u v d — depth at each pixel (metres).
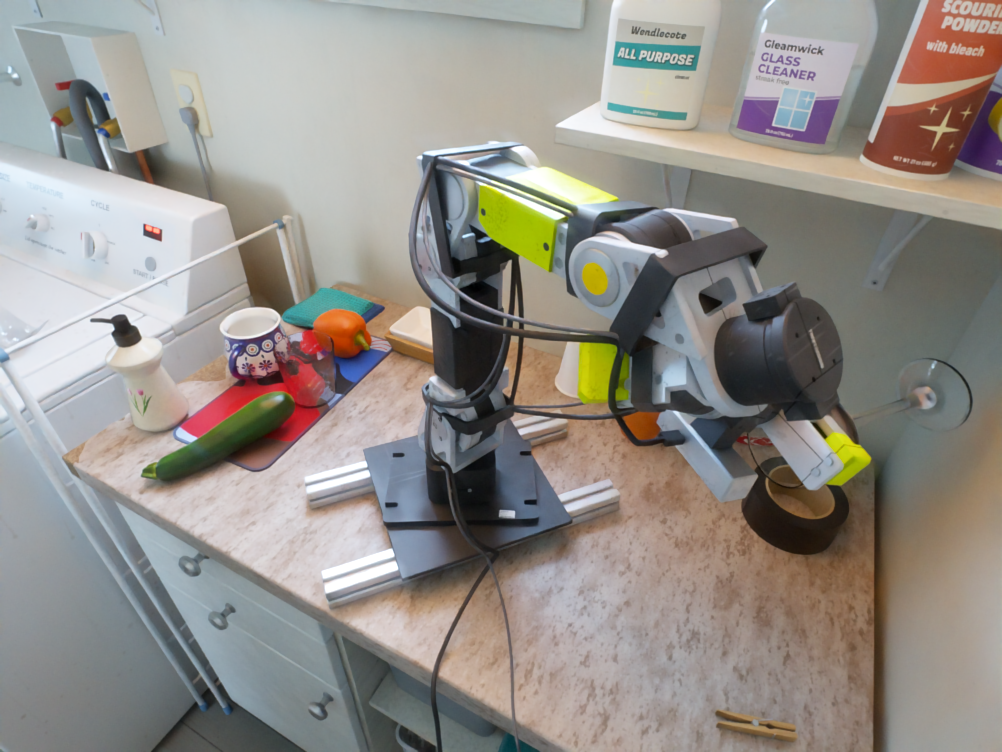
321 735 1.046
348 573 0.620
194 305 0.997
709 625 0.619
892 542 0.698
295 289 1.151
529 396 0.911
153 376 0.773
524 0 0.707
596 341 0.347
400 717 0.902
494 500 0.685
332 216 1.072
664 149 0.545
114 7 1.044
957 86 0.450
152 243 0.988
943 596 0.528
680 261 0.312
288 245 1.119
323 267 1.159
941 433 0.660
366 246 1.073
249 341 0.850
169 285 0.988
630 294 0.329
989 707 0.406
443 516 0.663
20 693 0.918
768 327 0.304
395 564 0.628
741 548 0.699
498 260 0.497
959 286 0.668
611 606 0.632
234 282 1.059
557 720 0.537
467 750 0.869
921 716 0.494
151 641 1.137
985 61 0.439
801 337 0.300
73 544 0.926
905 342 0.728
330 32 0.869
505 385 0.613
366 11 0.824
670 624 0.618
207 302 1.021
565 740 0.524
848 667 0.588
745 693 0.564
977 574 0.483
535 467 0.742
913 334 0.719
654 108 0.575
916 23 0.459
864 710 0.555
